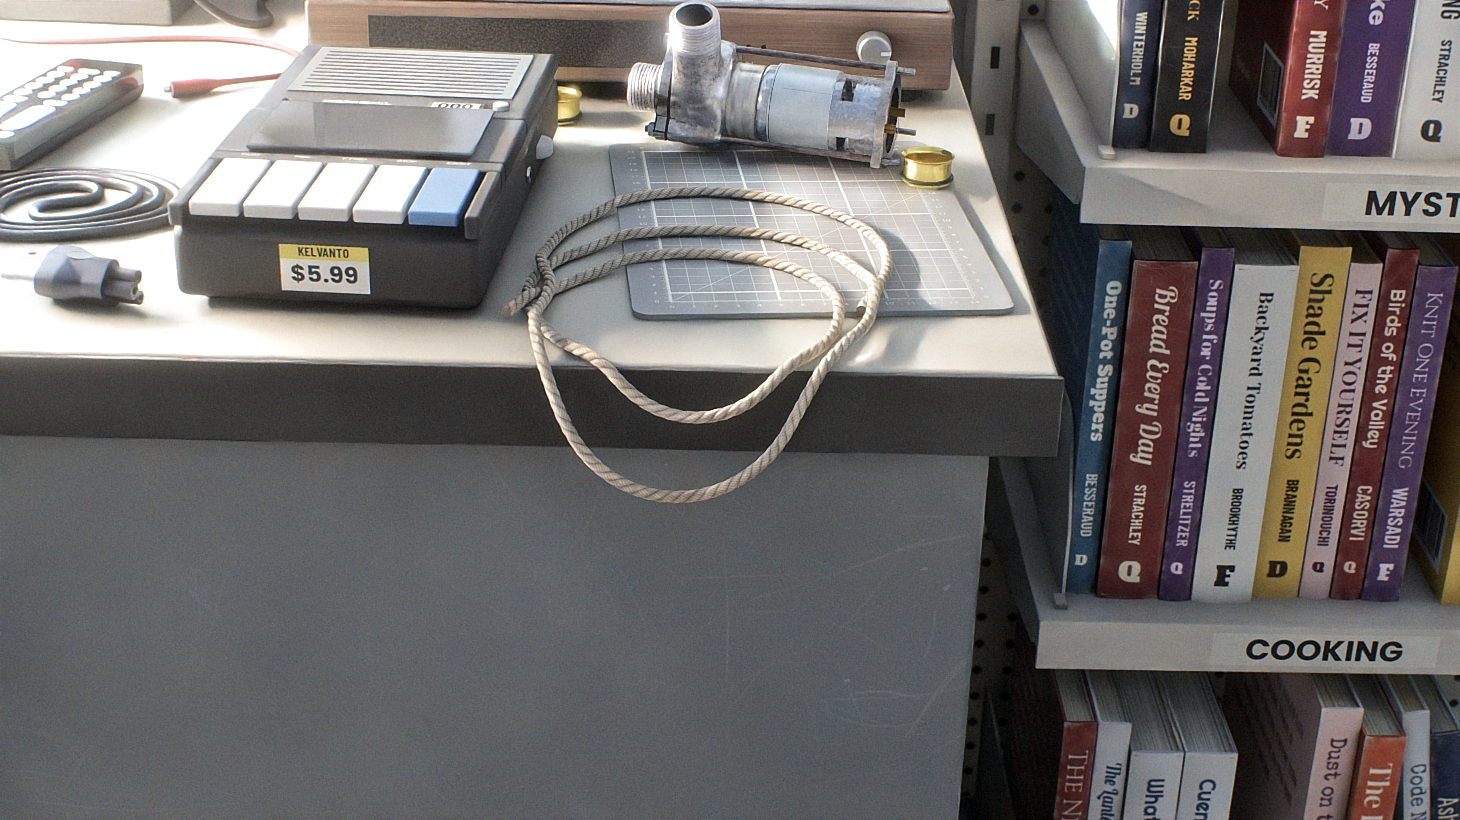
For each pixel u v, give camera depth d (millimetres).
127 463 1000
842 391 951
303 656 1046
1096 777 1463
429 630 1040
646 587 1031
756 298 1011
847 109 1155
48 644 1042
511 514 1013
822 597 1034
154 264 1036
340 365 944
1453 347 1443
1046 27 1564
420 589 1030
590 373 947
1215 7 1281
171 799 1081
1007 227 1112
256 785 1078
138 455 999
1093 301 1371
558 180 1156
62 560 1022
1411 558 1513
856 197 1137
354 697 1056
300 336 965
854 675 1053
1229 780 1460
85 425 955
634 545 1021
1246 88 1398
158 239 1065
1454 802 1473
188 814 1085
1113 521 1428
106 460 1000
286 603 1033
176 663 1047
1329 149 1322
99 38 1360
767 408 955
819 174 1167
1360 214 1300
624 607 1035
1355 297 1365
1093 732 1448
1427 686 1504
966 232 1095
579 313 997
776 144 1166
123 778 1075
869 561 1026
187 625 1038
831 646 1046
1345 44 1294
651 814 1087
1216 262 1348
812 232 1089
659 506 1012
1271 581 1453
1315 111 1306
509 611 1036
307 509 1011
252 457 1000
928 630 1042
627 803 1084
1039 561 1496
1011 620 1803
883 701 1059
